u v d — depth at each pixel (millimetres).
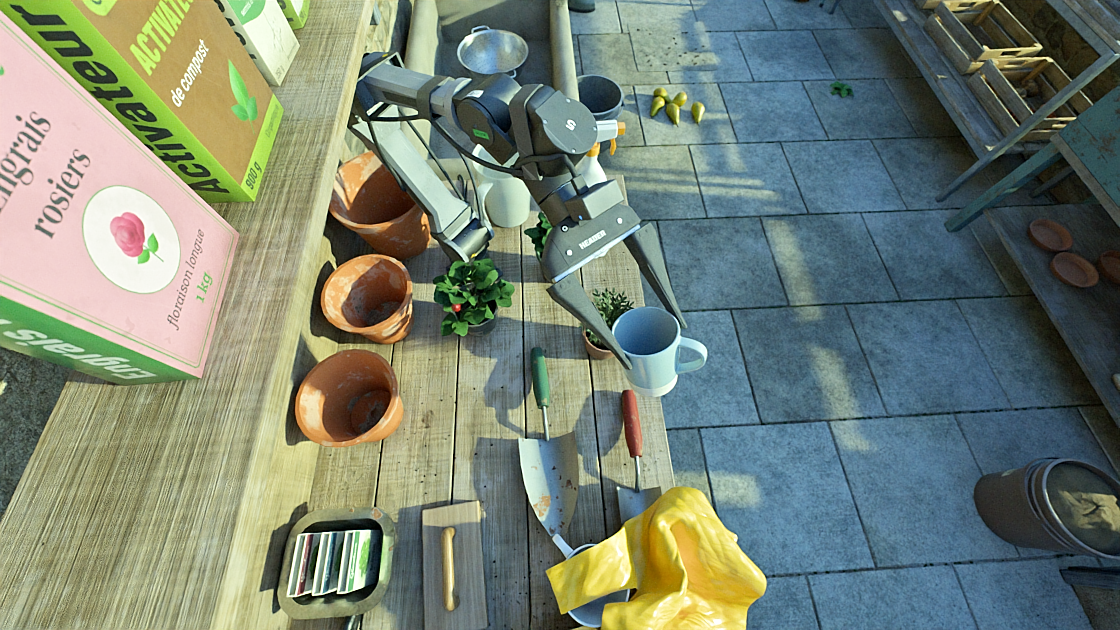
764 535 1475
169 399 327
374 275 801
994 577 1430
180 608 269
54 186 239
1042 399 1704
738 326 1827
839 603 1392
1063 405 1697
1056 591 1415
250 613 555
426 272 904
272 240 393
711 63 2605
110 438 313
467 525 680
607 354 777
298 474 676
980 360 1773
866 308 1873
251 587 559
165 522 290
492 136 457
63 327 244
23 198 224
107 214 269
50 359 277
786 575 1429
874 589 1410
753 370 1740
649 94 2475
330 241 816
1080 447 1623
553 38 1442
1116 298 1706
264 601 583
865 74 2584
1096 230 1856
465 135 1467
